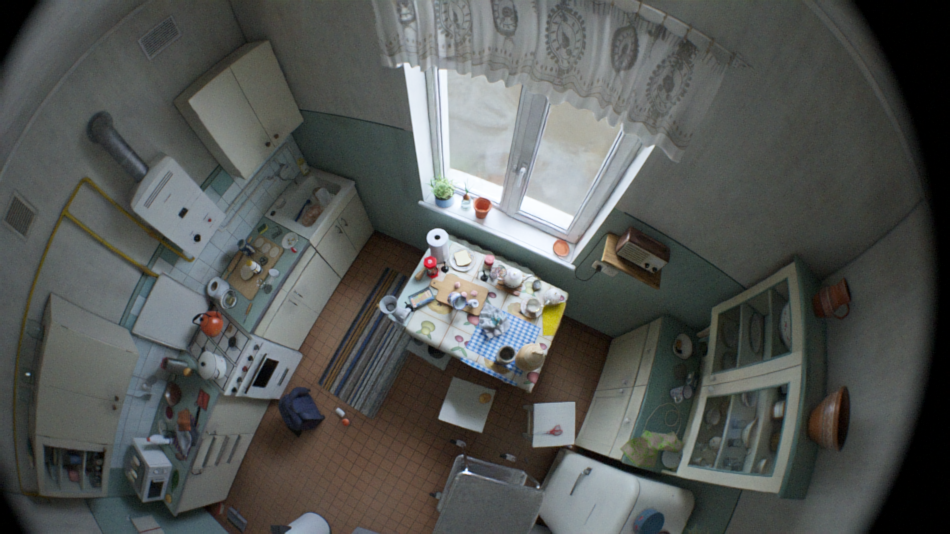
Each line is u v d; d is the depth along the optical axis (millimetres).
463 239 2197
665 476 1205
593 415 1946
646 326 1772
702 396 1021
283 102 1420
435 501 1911
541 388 2269
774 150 458
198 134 1161
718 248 959
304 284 2120
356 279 2725
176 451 1267
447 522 1165
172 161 978
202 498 1390
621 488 966
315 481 1963
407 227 2481
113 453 863
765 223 676
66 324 501
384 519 1837
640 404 1398
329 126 1662
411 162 1659
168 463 1183
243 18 927
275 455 2041
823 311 427
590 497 1139
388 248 2849
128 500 858
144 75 640
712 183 757
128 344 974
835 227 362
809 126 277
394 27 820
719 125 570
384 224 2656
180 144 1103
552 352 2388
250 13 890
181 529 1131
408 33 814
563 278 1963
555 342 2422
